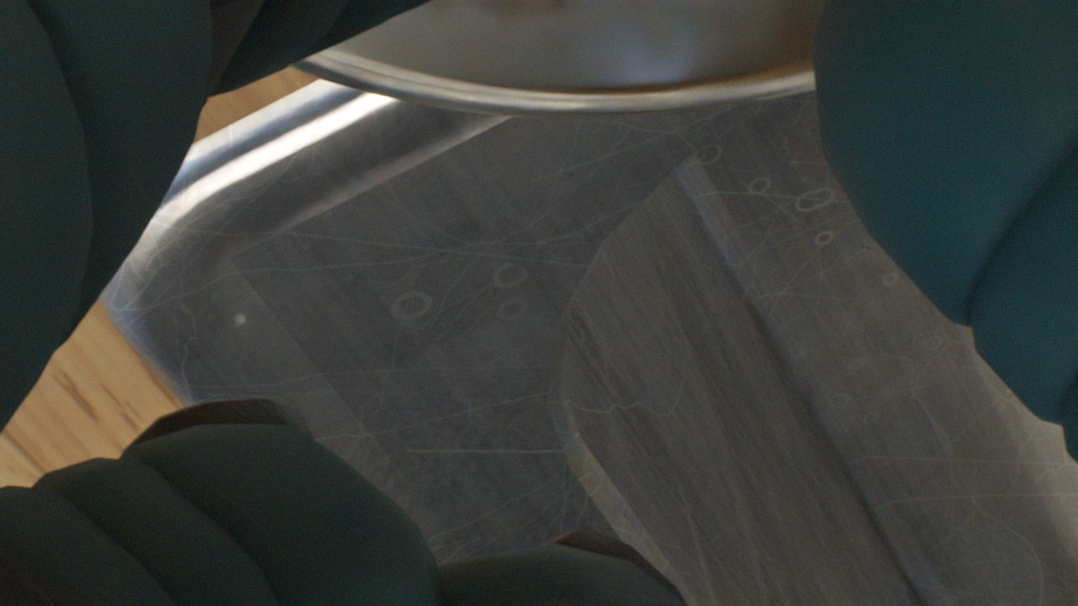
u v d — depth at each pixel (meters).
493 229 0.386
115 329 0.388
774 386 0.670
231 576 0.110
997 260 0.095
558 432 0.420
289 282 0.385
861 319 0.701
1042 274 0.093
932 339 0.713
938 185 0.096
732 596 0.496
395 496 0.420
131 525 0.111
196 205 0.369
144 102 0.070
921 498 0.758
